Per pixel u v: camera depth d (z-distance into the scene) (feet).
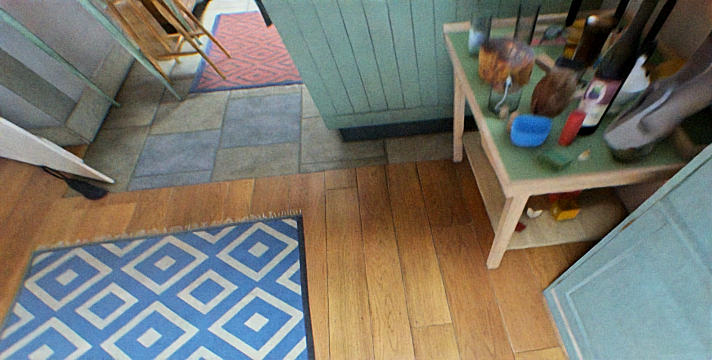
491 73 2.479
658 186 3.163
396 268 3.860
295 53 3.488
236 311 3.625
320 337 3.464
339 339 3.447
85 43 5.491
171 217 4.361
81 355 3.427
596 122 2.117
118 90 5.906
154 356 3.398
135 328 3.559
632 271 1.941
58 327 3.594
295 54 3.499
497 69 2.394
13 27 4.313
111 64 5.866
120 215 4.406
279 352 3.377
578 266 2.631
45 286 3.862
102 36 5.856
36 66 4.647
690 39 2.513
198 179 4.704
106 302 3.731
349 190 4.507
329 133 5.126
